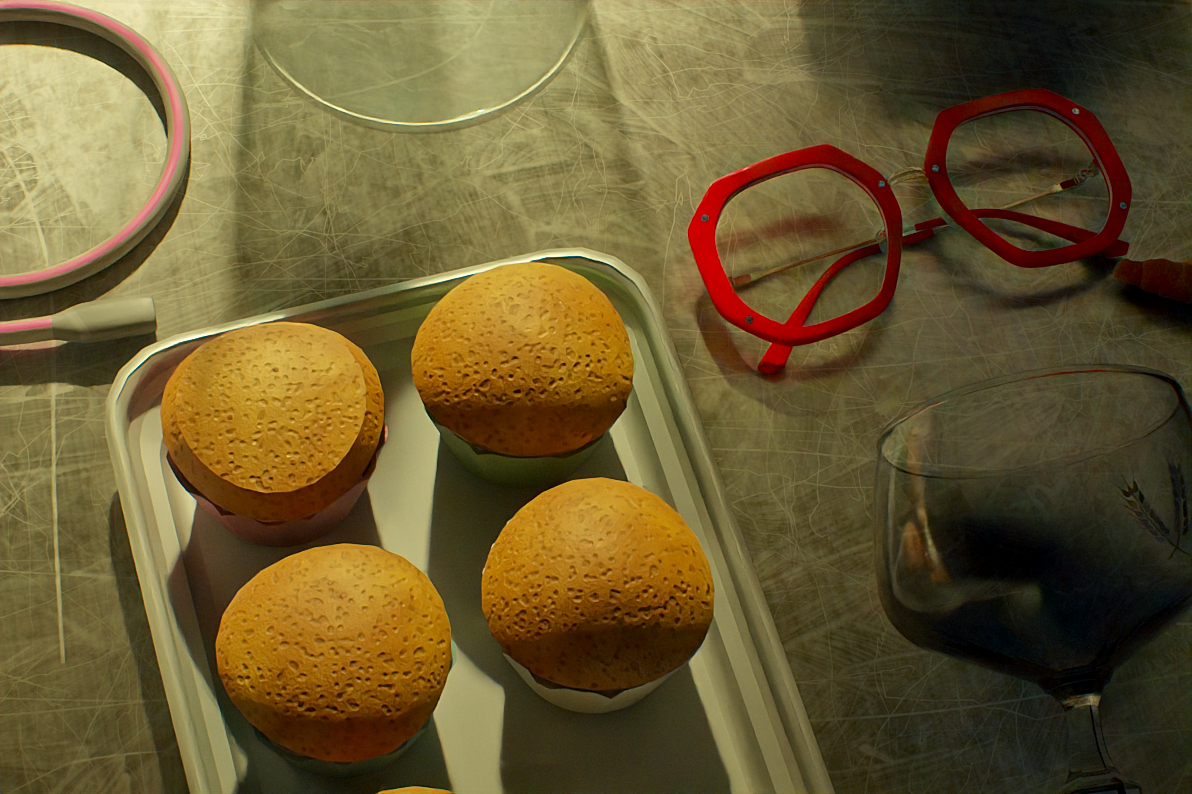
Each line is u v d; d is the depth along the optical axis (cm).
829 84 79.1
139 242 74.3
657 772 66.7
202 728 65.6
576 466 70.2
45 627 68.2
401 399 72.0
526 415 66.9
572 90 78.4
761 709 67.0
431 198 76.0
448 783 66.2
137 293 73.7
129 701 67.2
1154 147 78.7
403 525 70.0
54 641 68.0
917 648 69.4
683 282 75.0
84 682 67.4
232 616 63.9
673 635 64.0
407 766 66.4
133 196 75.5
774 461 72.1
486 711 67.3
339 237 75.1
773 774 66.2
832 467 72.1
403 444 71.3
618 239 75.7
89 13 77.9
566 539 64.4
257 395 66.4
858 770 67.5
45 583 68.8
